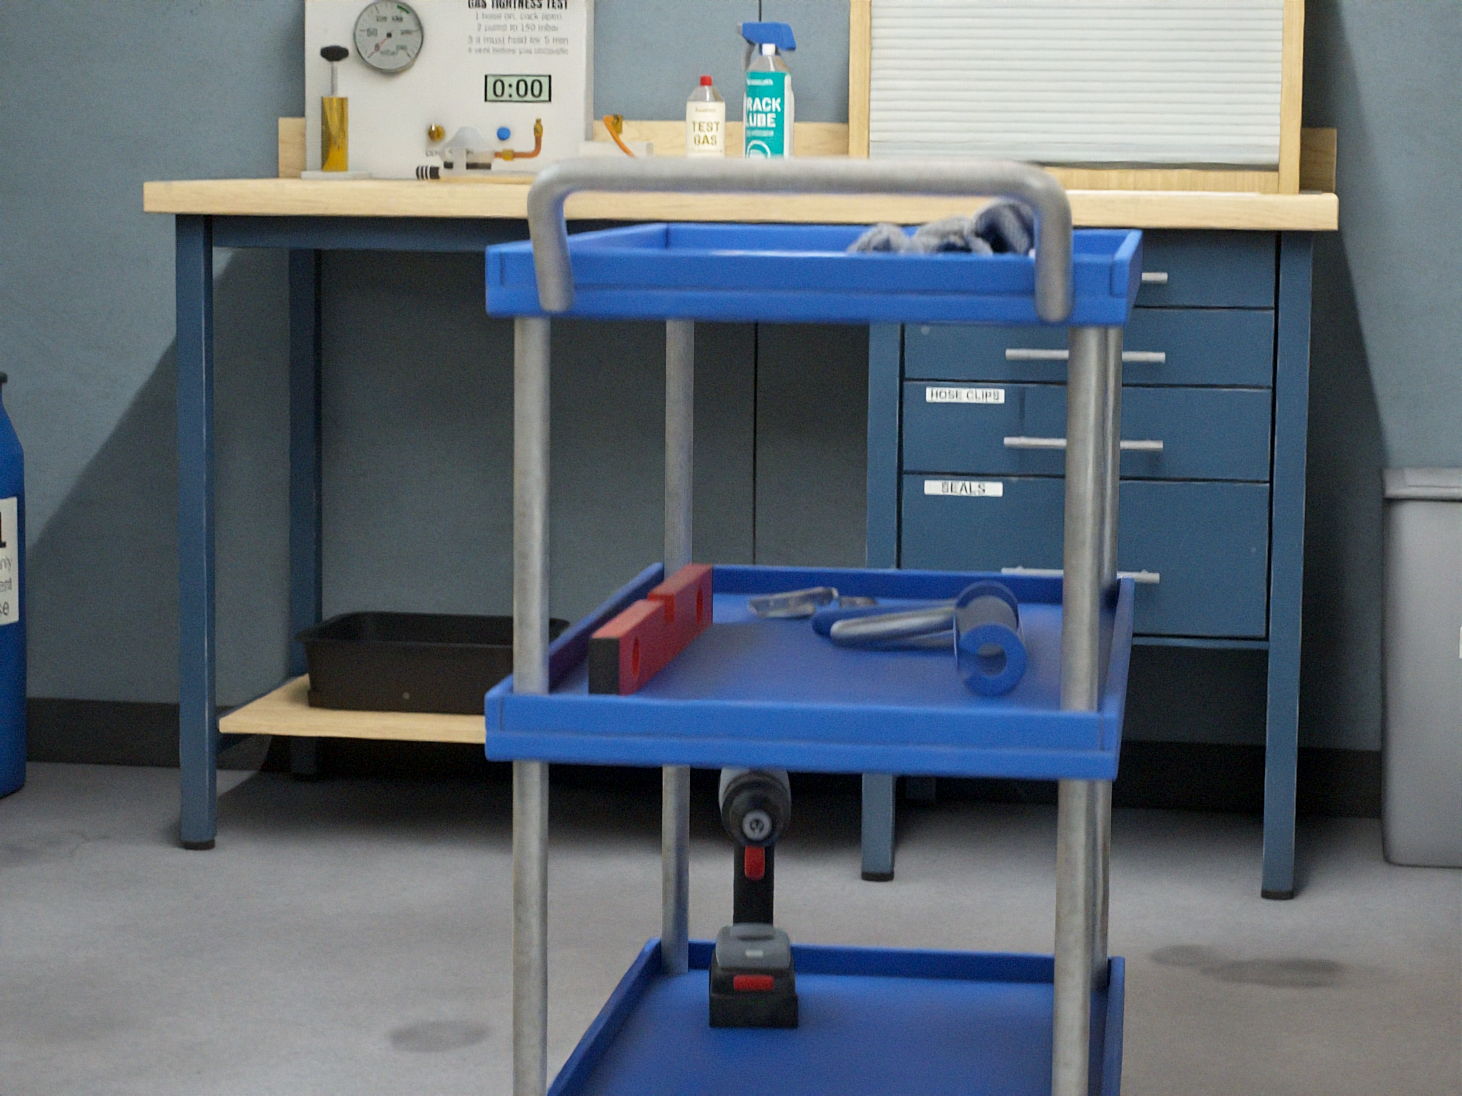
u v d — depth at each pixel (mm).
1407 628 4523
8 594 4890
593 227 4406
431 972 3930
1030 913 4267
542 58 4891
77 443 5162
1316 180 4794
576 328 5014
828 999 3027
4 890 4333
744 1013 2924
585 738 2357
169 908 4242
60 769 5167
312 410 5020
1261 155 4475
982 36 4534
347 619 4883
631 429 5018
